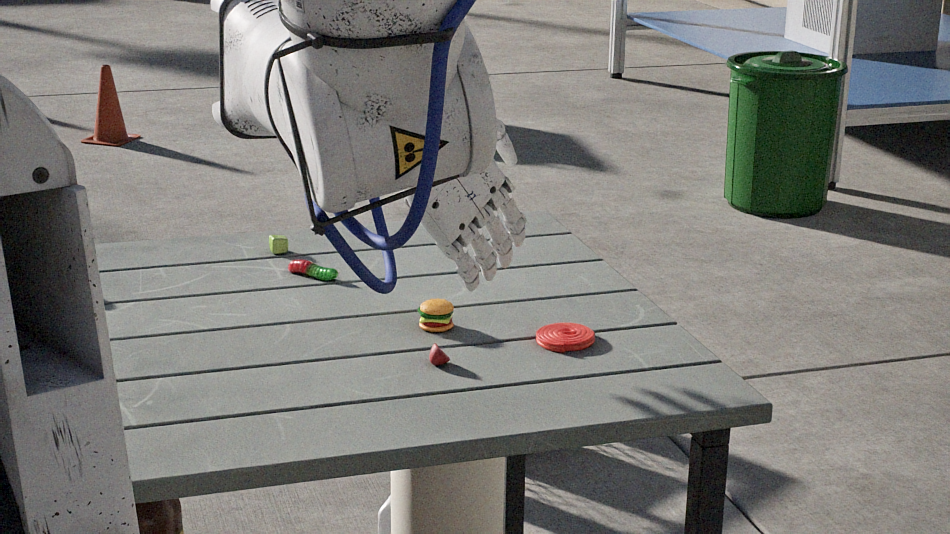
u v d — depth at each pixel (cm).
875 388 269.0
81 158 413.5
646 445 244.8
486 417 110.1
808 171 365.0
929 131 461.2
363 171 69.3
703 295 314.8
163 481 100.0
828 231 359.8
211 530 215.5
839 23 380.0
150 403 111.5
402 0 64.0
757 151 364.7
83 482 54.7
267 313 130.0
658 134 451.6
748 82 357.4
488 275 120.2
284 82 70.9
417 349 122.8
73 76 519.1
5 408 53.2
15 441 53.1
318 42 65.1
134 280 137.6
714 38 481.3
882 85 414.0
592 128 457.7
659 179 402.5
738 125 367.6
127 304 131.5
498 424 108.9
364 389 114.6
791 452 243.2
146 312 129.7
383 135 68.7
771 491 230.0
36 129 53.9
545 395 114.1
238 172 402.2
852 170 414.9
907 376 274.5
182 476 100.4
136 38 591.1
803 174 364.8
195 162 411.4
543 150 430.6
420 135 69.4
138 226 354.5
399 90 67.3
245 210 368.5
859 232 359.4
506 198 116.4
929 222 368.3
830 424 253.9
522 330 127.1
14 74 520.7
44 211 57.3
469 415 110.3
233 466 101.8
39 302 60.2
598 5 691.9
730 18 520.1
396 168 70.0
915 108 395.2
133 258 143.6
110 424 55.2
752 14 529.4
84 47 571.1
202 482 100.9
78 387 54.3
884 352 285.7
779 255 341.4
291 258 144.4
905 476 235.7
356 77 66.5
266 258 144.7
